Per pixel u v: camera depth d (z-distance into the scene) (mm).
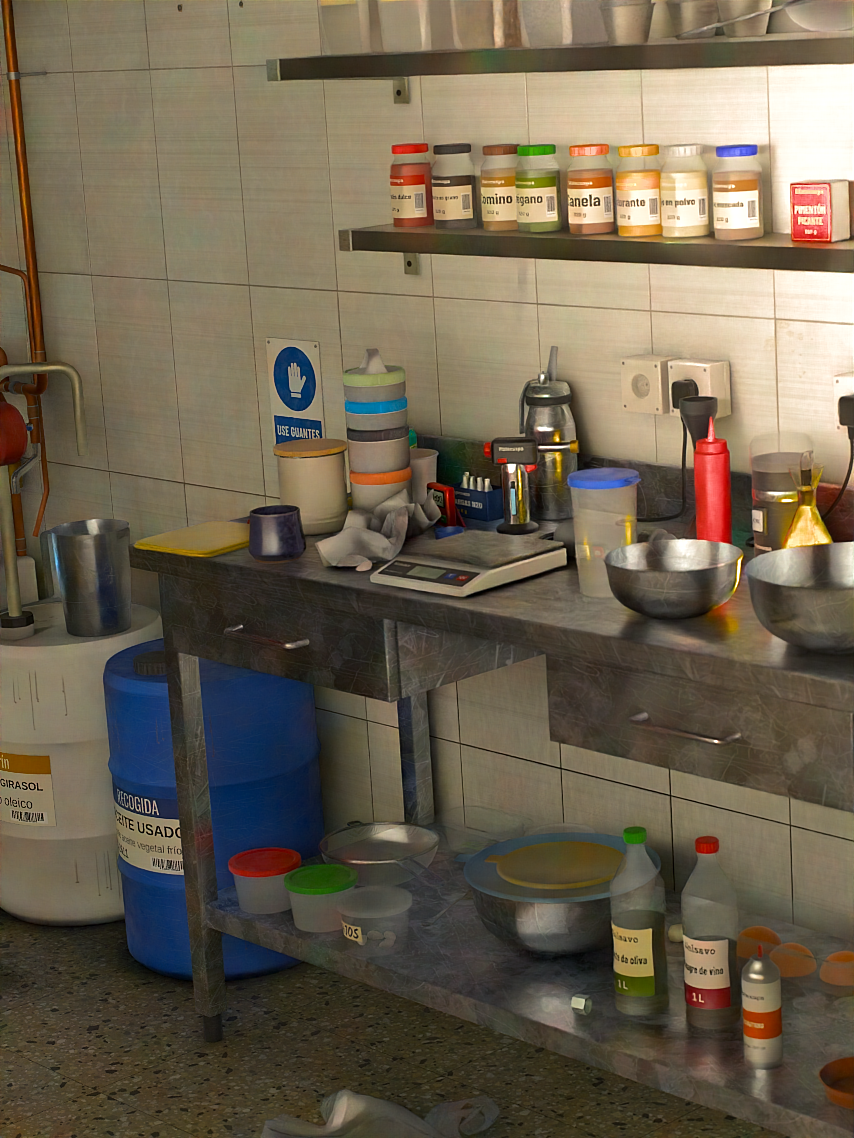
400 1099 4008
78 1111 4038
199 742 4161
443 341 4332
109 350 5055
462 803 4535
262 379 4716
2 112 5166
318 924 4089
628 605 3377
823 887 3940
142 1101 4060
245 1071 4150
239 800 4452
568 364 4123
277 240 4604
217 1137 3914
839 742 3101
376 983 3912
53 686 4734
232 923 4164
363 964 3927
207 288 4783
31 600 5339
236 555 3948
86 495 5216
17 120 4989
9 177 5193
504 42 3802
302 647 3847
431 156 4264
